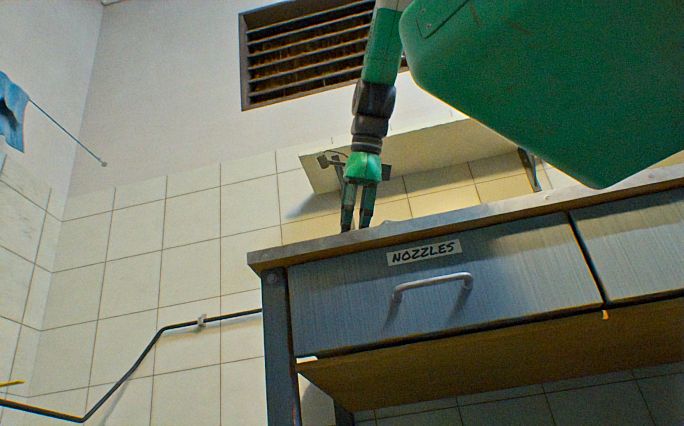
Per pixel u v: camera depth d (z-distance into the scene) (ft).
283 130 5.475
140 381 4.356
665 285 2.028
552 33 0.972
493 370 2.798
